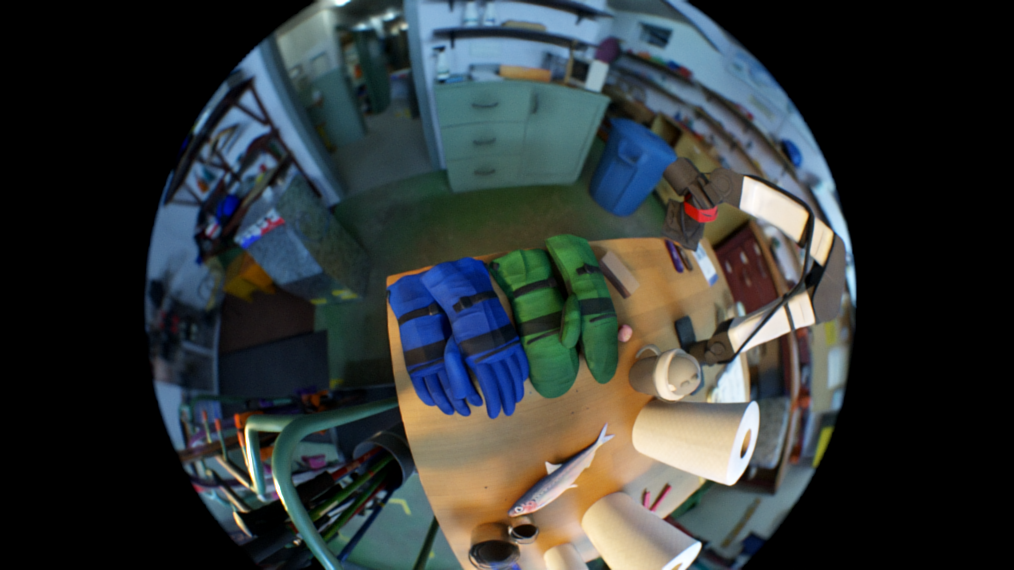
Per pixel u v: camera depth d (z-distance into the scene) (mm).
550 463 281
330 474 173
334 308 1098
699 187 191
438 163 1462
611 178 1186
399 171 1530
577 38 396
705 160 814
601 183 1289
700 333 370
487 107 783
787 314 81
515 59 660
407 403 303
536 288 317
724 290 426
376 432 773
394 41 1444
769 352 674
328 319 1072
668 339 361
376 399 828
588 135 1023
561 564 148
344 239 897
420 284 317
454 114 787
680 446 172
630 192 1174
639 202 1268
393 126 1931
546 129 983
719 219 929
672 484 243
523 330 315
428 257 1240
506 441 293
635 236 1412
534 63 694
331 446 806
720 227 945
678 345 357
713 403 171
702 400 313
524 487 264
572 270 310
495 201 1415
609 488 258
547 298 313
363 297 1112
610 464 277
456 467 272
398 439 461
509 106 794
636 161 925
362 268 1110
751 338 157
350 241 960
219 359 728
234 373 760
